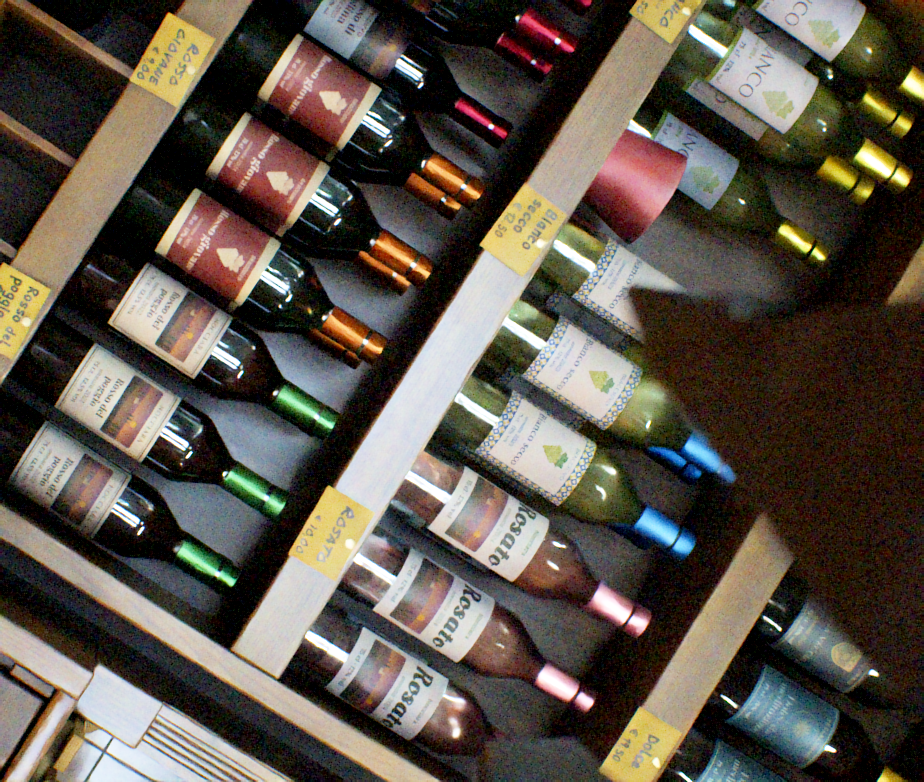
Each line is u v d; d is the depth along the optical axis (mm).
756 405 139
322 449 2364
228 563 2103
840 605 115
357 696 2095
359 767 2379
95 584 2002
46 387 2046
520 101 2407
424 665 2120
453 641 2117
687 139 2309
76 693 1878
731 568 2101
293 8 2220
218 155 2087
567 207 2082
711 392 150
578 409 2146
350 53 2232
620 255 2138
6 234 2313
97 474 2058
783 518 128
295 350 2361
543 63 2272
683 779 2148
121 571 2157
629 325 2144
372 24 2232
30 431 2049
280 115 2227
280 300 2081
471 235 2395
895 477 112
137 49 2340
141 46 2341
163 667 2345
